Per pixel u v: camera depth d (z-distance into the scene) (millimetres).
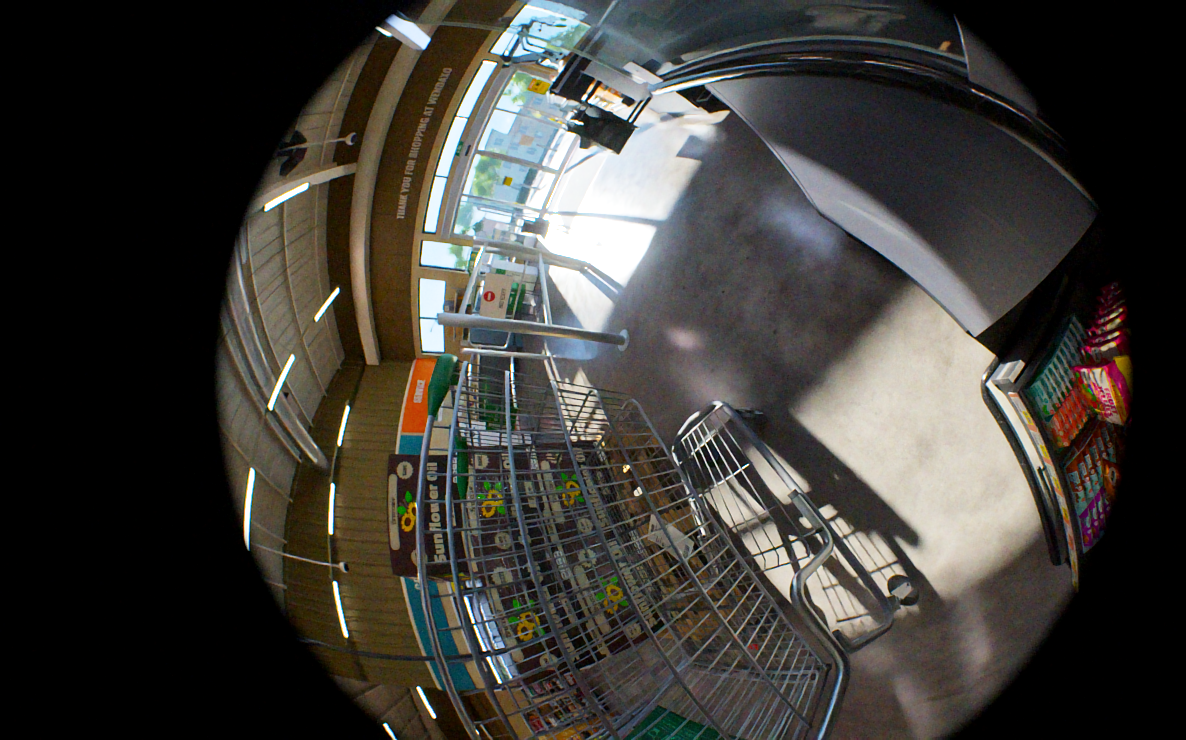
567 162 4159
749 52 91
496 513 611
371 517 2249
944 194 133
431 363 5602
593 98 2120
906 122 92
